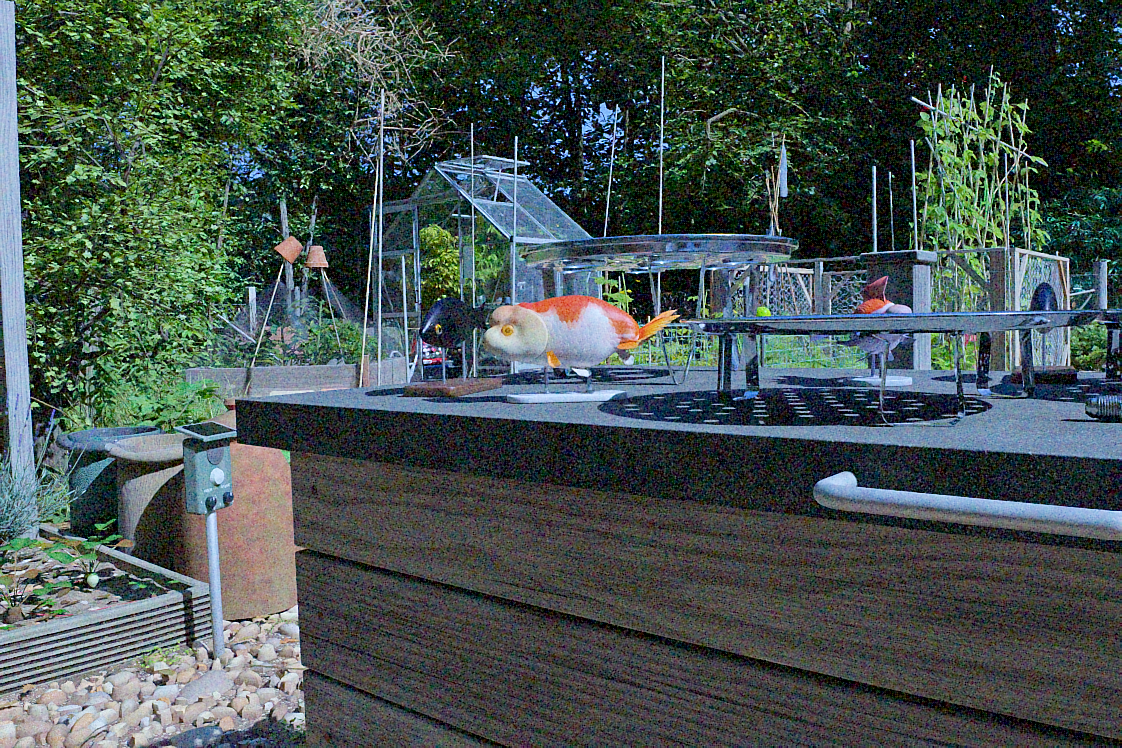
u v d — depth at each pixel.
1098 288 8.347
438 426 0.568
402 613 0.659
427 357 8.765
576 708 0.556
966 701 0.404
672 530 0.503
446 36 11.924
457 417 0.556
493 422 0.537
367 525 0.679
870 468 0.391
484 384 0.734
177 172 7.130
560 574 0.558
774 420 0.481
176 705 1.540
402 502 0.651
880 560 0.427
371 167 14.284
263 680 1.688
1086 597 0.369
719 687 0.489
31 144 3.590
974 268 5.664
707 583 0.490
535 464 0.517
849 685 0.445
